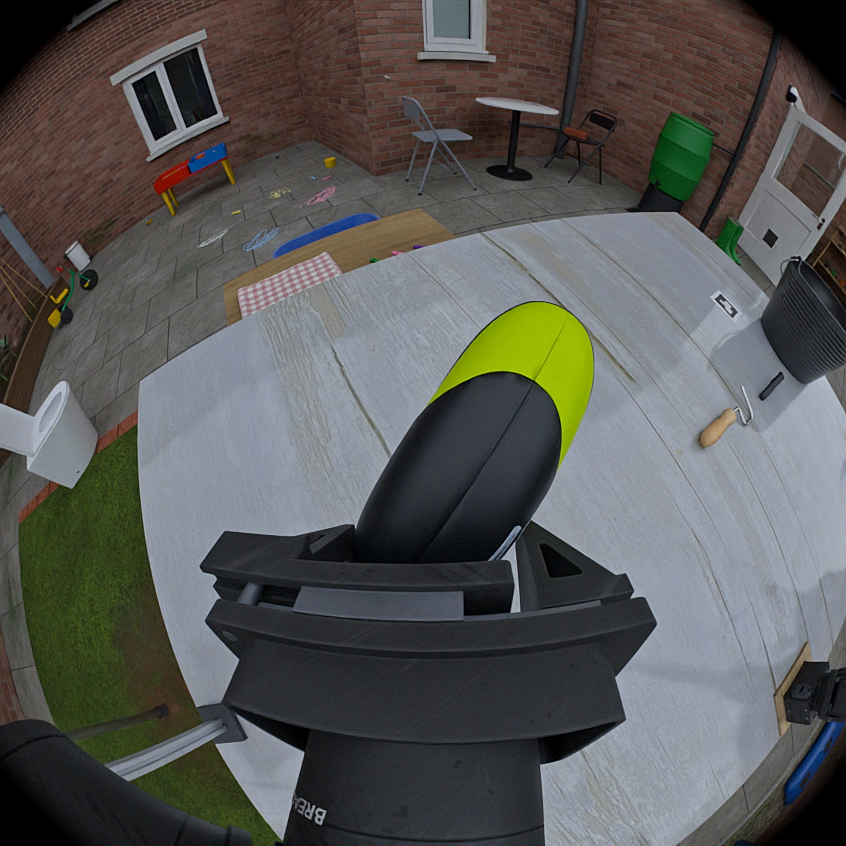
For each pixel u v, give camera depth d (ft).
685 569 1.073
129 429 4.222
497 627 0.184
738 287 1.958
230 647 0.212
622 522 1.201
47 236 5.926
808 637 0.684
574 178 7.567
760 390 1.453
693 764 0.580
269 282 2.831
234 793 1.867
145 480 1.364
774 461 1.230
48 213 5.206
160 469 1.389
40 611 2.610
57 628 2.554
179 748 0.543
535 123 7.204
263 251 6.005
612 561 1.135
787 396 1.424
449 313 1.716
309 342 1.674
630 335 1.635
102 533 3.428
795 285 1.153
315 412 1.485
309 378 1.570
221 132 8.177
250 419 1.488
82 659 2.418
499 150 7.945
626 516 1.210
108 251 8.385
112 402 4.520
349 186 7.246
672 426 1.376
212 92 6.322
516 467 0.319
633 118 5.549
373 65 4.335
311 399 1.517
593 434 1.381
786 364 1.514
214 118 7.483
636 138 6.059
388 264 1.934
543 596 0.283
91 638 2.634
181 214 8.233
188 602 1.104
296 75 7.386
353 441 1.415
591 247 2.027
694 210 6.032
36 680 1.833
